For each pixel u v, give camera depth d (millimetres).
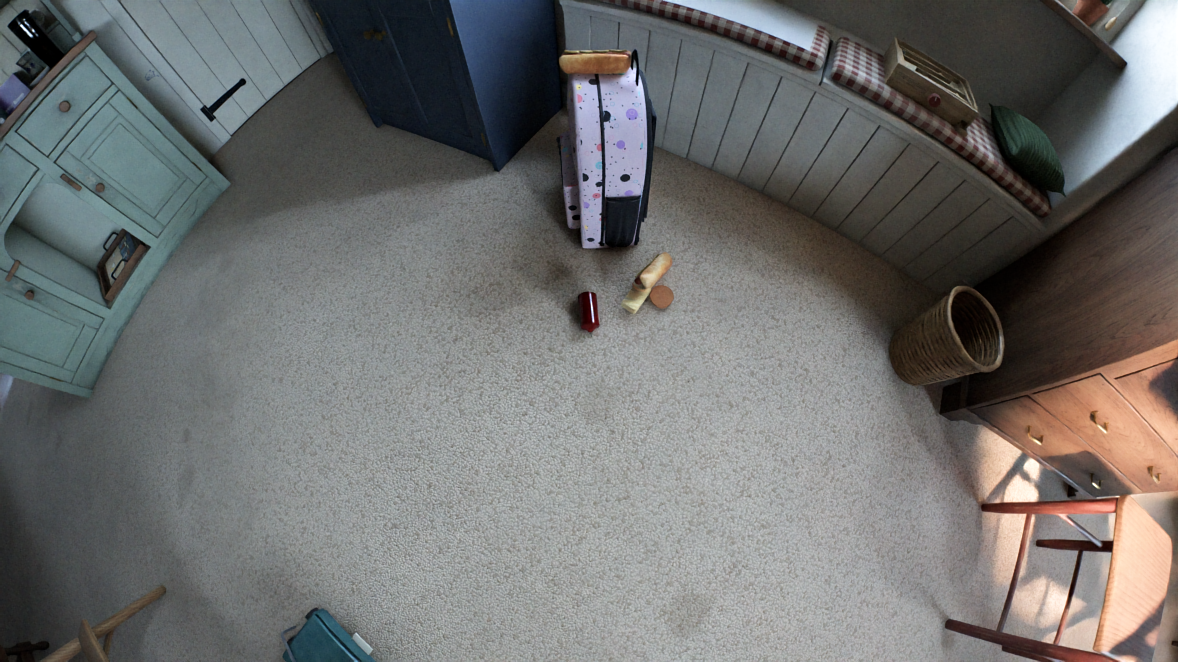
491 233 1052
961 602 608
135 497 673
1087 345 414
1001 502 650
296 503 741
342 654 553
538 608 680
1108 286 385
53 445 677
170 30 791
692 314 955
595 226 916
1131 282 327
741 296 976
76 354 711
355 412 845
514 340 926
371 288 984
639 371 896
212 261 1039
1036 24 447
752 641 637
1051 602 537
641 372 895
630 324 944
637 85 651
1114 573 251
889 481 769
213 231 1098
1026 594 572
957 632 546
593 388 880
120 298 868
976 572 636
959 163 621
